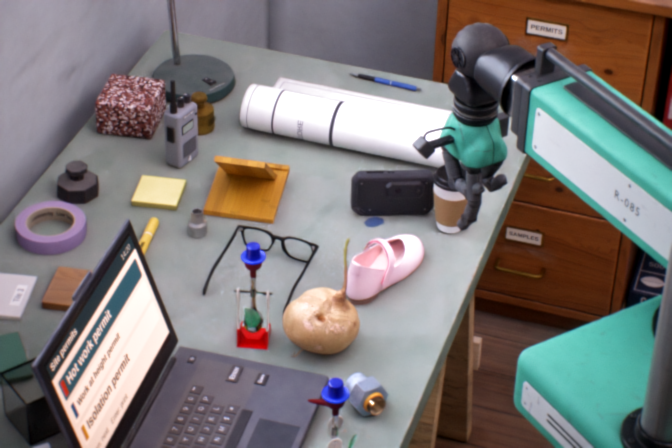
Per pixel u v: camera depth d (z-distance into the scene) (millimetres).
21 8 2750
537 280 3665
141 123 2936
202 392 2394
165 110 3029
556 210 3553
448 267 2669
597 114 1949
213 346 2500
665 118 3414
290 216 2774
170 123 2835
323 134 2913
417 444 3013
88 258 2670
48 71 2898
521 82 2020
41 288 2605
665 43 3361
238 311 2471
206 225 2719
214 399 2382
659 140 1866
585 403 1772
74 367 2195
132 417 2324
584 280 3624
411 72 3986
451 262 2680
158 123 2988
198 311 2567
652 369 1669
